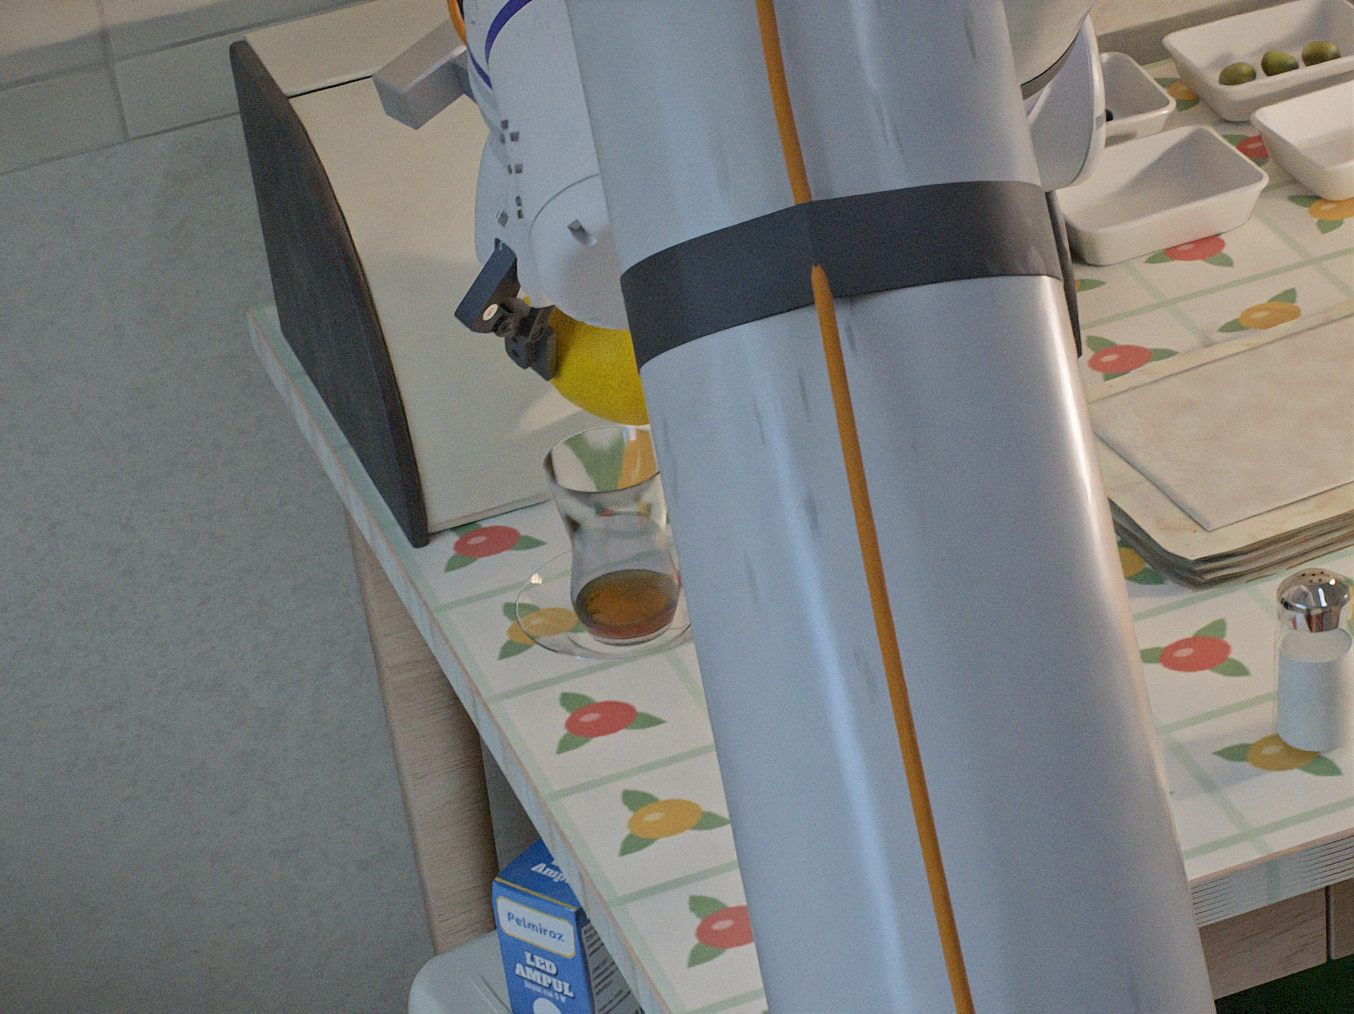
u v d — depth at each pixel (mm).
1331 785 1741
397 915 2504
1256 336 2046
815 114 1003
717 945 1692
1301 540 1893
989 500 998
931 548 992
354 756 2433
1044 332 1022
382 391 1963
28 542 2281
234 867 2441
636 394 1916
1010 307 1013
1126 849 1000
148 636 2340
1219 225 2176
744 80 1006
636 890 1732
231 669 2371
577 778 1809
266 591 2354
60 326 2222
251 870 2447
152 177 2198
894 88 1007
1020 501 1002
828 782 996
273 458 2312
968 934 983
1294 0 2360
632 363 1909
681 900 1722
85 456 2267
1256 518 1895
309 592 2365
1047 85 1605
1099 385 2019
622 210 1039
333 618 2380
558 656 1897
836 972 997
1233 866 1701
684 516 1031
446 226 1987
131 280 2224
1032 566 1000
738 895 1721
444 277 1979
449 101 1854
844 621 994
